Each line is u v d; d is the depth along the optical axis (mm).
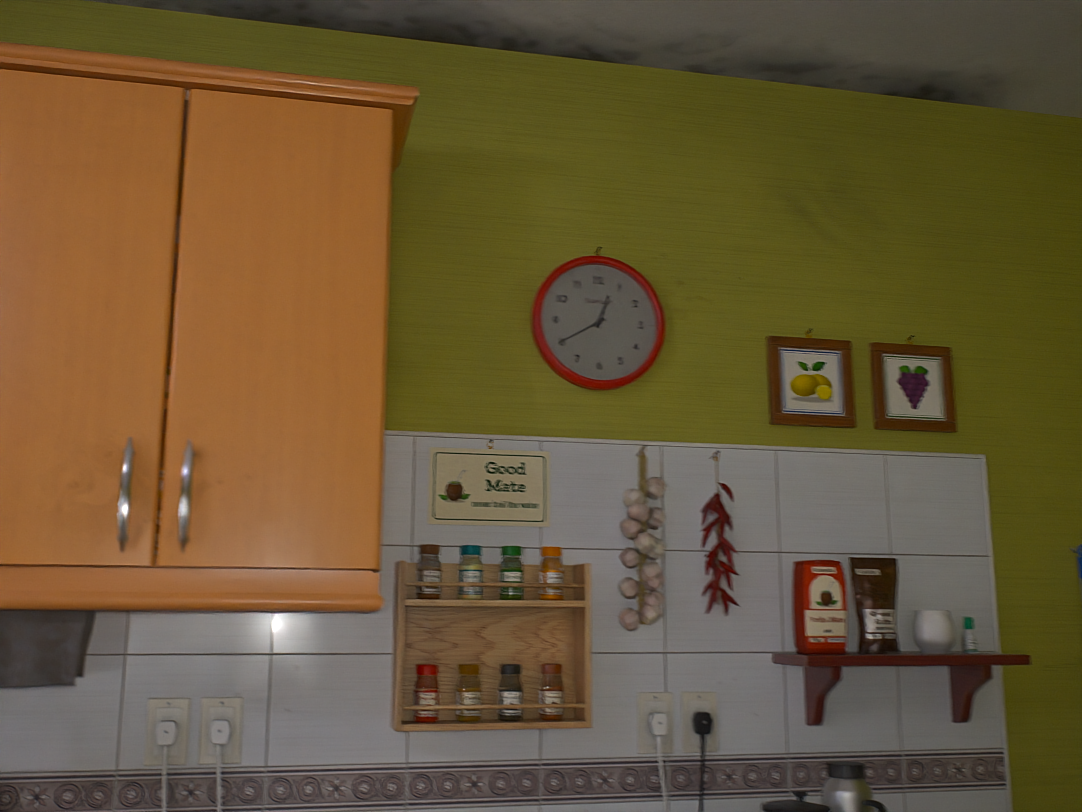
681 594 2220
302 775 1998
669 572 2223
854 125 2525
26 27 2145
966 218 2546
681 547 2238
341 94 1927
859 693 2266
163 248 1823
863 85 2516
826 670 2154
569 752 2113
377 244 1905
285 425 1814
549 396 2243
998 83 2505
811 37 2311
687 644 2204
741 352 2357
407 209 2249
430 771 2049
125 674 1964
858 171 2505
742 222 2415
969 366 2476
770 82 2496
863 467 2362
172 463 1763
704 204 2402
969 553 2381
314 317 1858
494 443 2192
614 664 2163
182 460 1767
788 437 2345
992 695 2331
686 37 2312
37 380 1741
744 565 2262
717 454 2293
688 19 2243
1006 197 2582
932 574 2352
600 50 2365
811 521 2313
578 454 2226
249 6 2200
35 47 1815
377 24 2262
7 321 1747
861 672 2275
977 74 2464
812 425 2343
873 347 2409
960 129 2588
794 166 2470
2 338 1741
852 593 2303
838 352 2394
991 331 2505
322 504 1804
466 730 2078
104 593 1713
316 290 1867
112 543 1721
